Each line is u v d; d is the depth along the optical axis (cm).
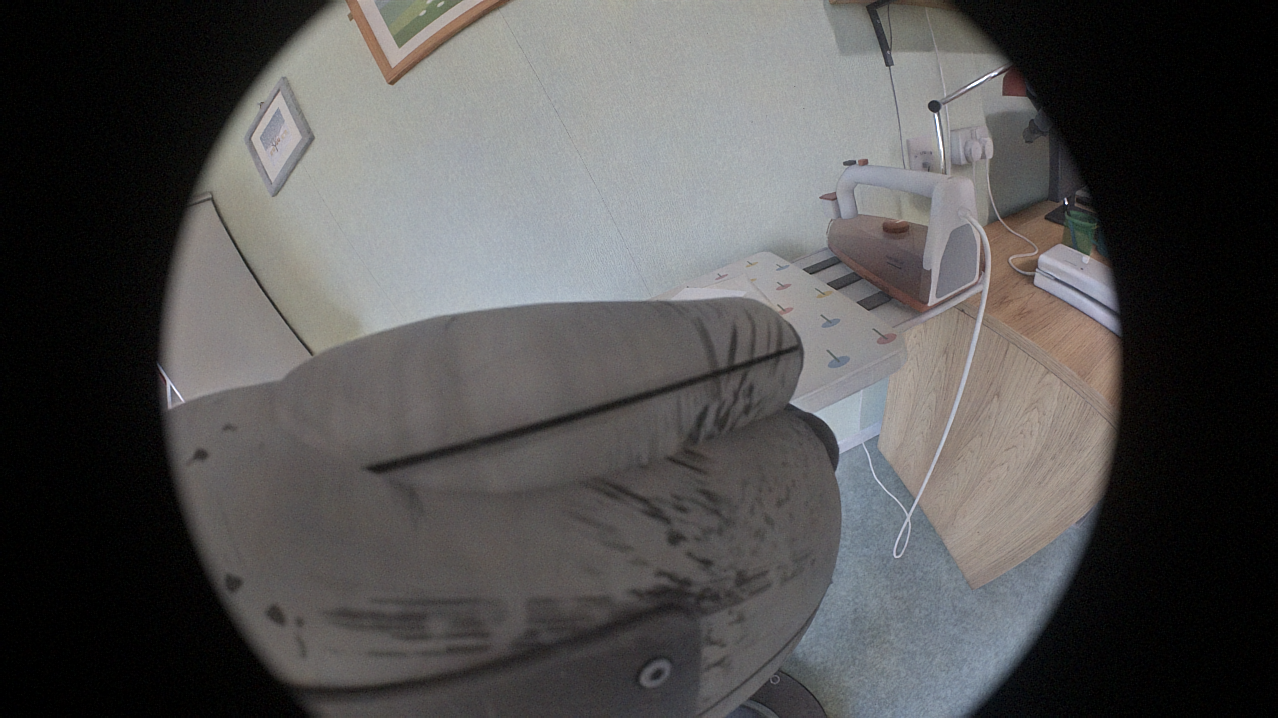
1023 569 36.5
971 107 34.9
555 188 48.7
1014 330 28.3
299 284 49.3
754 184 50.3
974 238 19.9
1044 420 24.5
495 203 48.8
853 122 42.2
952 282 22.7
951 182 17.3
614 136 44.4
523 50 33.7
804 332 30.7
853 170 30.1
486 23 29.5
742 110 42.3
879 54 32.8
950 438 51.4
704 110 42.4
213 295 31.2
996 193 46.8
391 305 56.9
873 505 79.4
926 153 43.2
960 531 50.0
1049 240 32.2
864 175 28.5
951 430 50.6
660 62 37.2
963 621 39.5
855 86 37.8
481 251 53.5
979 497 42.6
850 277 37.0
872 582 62.6
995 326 32.2
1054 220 33.2
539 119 41.3
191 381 24.3
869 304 31.3
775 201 52.2
